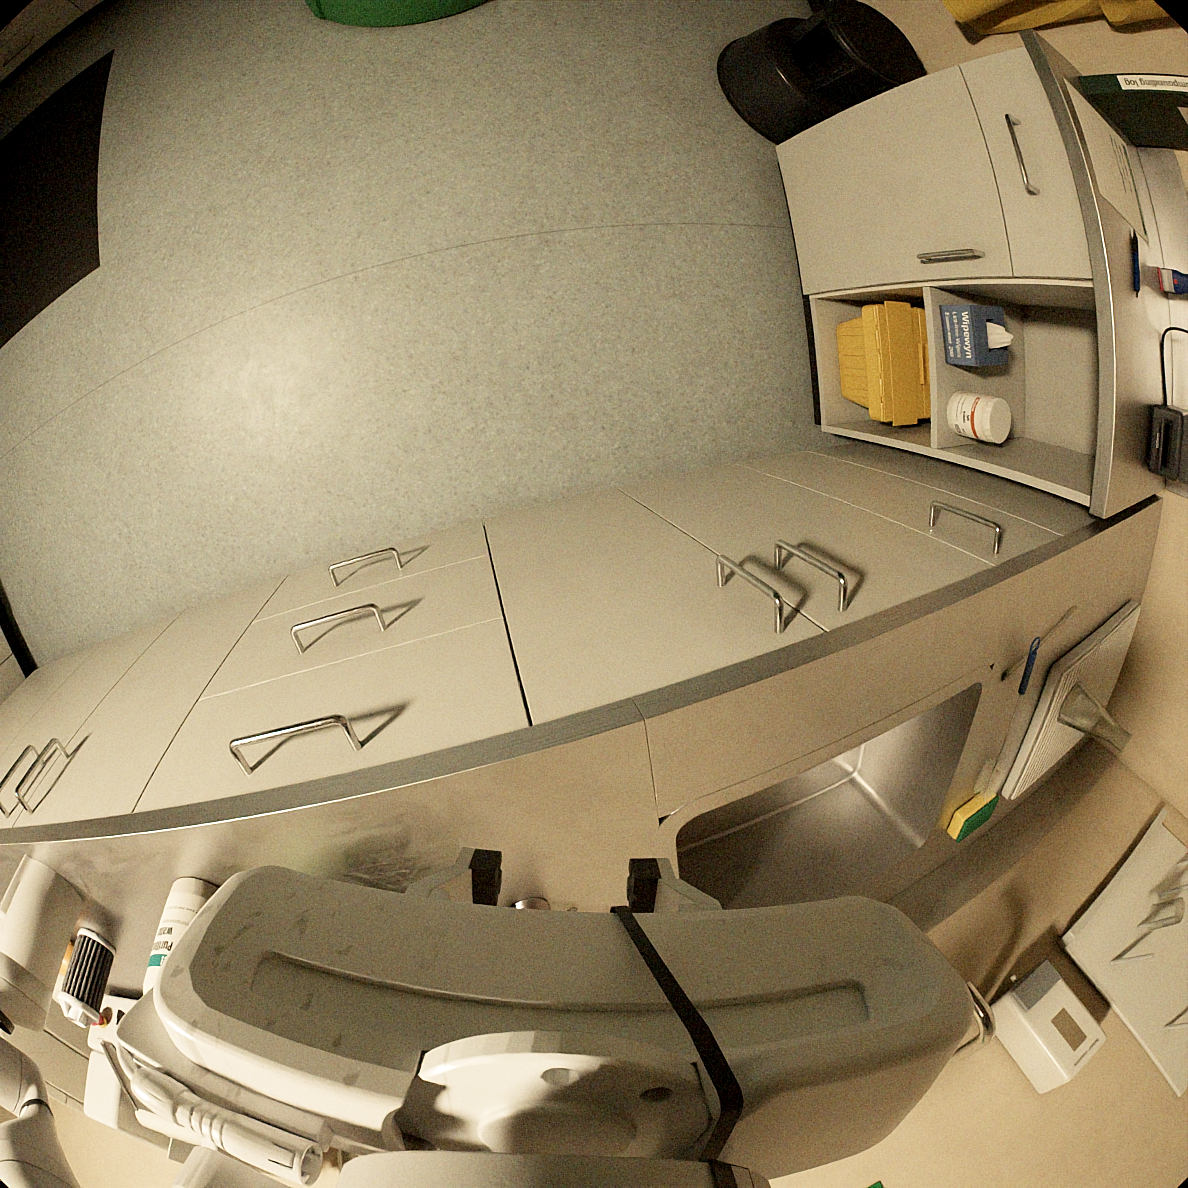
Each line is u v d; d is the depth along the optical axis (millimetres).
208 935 82
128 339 741
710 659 472
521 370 1060
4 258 427
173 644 767
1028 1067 319
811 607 521
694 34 724
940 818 632
